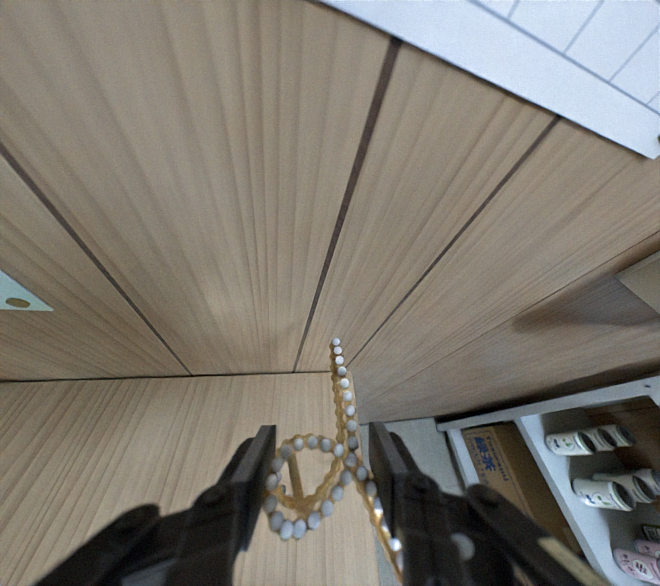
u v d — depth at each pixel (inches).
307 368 11.80
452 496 2.75
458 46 2.62
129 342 7.41
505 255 6.03
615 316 10.91
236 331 7.65
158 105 2.78
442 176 3.99
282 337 8.45
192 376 10.47
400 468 3.01
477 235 5.29
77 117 2.78
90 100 2.68
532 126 3.49
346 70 2.73
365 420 37.44
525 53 2.74
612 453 32.93
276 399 10.80
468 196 4.39
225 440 9.29
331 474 4.30
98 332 6.71
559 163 4.05
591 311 10.01
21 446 7.67
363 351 10.71
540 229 5.37
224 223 4.23
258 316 7.04
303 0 2.27
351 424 3.95
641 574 22.43
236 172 3.52
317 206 4.17
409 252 5.49
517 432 39.40
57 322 6.08
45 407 8.43
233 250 4.78
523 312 9.21
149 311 6.17
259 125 3.07
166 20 2.27
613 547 25.04
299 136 3.23
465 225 5.04
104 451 8.14
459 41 2.59
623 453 32.41
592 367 21.83
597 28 2.64
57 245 4.19
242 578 7.22
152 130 2.98
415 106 3.11
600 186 4.56
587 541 24.70
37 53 2.35
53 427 8.16
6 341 6.52
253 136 3.16
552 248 6.02
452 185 4.16
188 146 3.17
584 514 26.40
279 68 2.65
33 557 6.44
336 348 4.93
